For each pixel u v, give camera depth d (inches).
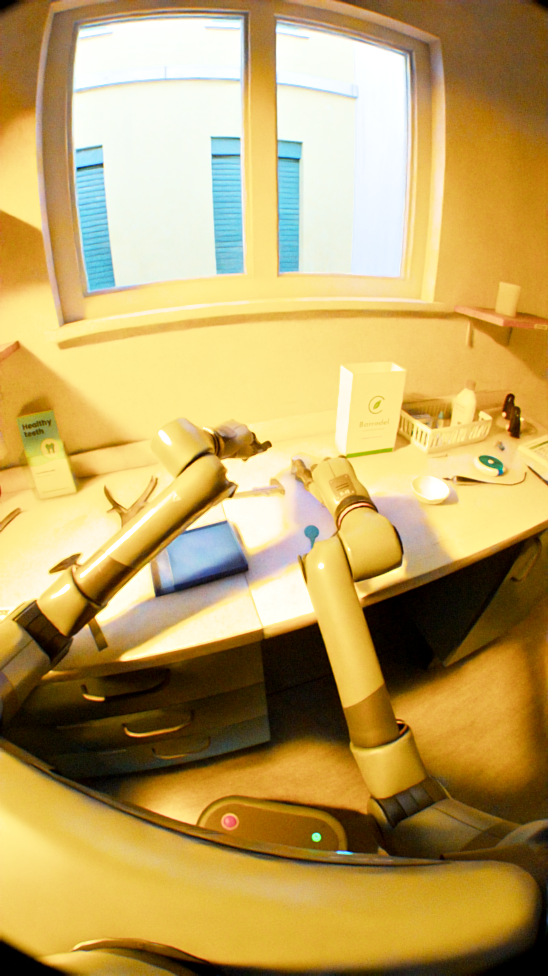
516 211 31.78
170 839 3.57
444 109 23.03
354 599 15.60
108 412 31.58
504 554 32.95
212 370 32.88
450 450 37.51
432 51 19.17
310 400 38.23
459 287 35.88
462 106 22.88
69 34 11.50
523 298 39.48
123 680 20.62
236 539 25.58
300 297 33.41
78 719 22.32
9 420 28.26
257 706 29.64
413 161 28.35
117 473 34.20
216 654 21.90
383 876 3.02
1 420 27.93
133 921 2.01
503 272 36.33
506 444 38.85
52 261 24.10
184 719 26.95
